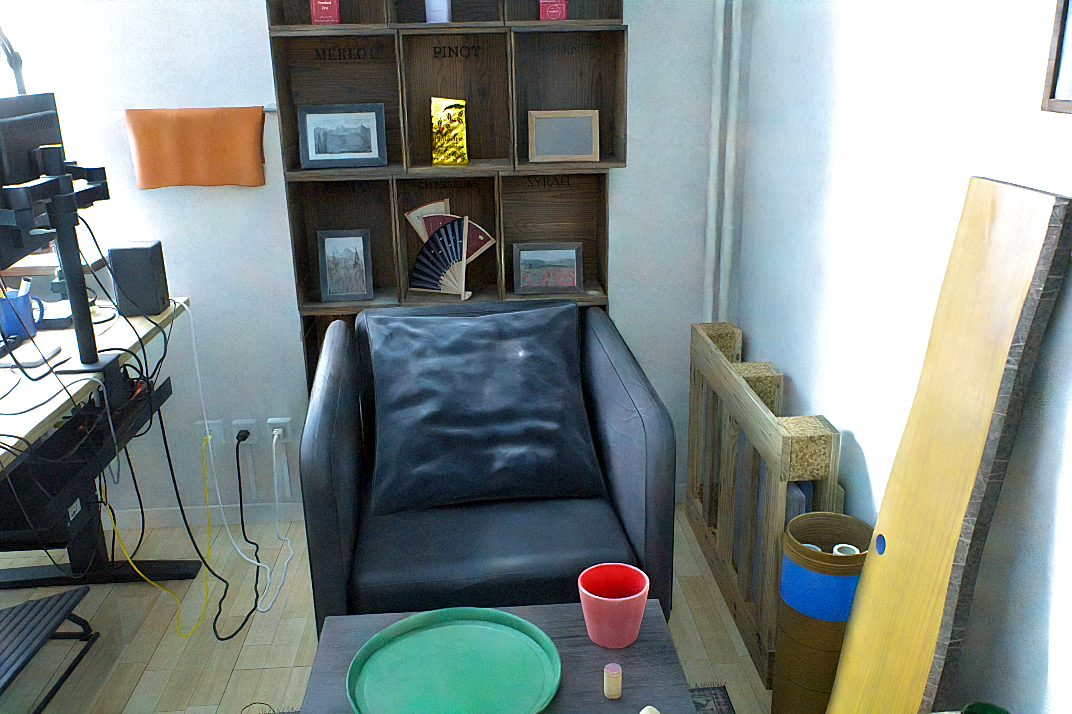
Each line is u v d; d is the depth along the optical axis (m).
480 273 2.526
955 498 1.265
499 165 2.275
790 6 2.093
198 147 2.331
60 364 1.851
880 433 1.700
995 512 1.321
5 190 1.545
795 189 2.107
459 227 2.383
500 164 2.296
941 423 1.317
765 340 2.378
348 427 1.841
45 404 1.634
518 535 1.765
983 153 1.316
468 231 2.446
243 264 2.498
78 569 2.395
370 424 2.162
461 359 2.023
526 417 1.934
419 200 2.452
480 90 2.373
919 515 1.355
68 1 2.265
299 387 2.619
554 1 2.168
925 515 1.338
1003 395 1.184
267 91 2.361
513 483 1.893
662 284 2.592
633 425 1.708
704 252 2.525
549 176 2.454
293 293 2.532
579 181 2.464
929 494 1.332
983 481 1.214
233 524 2.724
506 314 2.125
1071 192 1.123
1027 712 1.260
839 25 1.817
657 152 2.475
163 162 2.343
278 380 2.608
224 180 2.365
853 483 1.836
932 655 1.287
